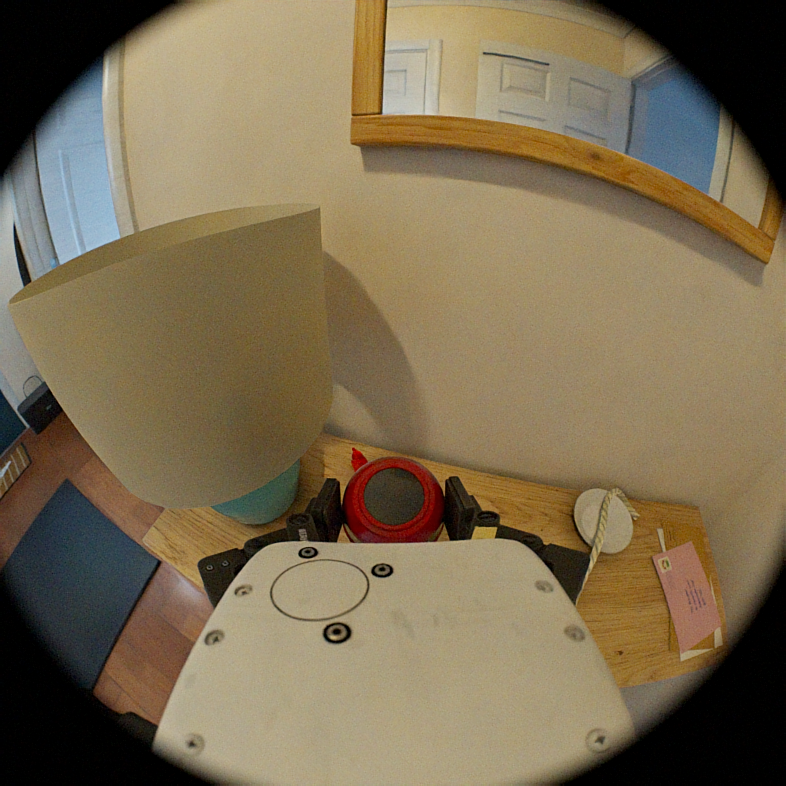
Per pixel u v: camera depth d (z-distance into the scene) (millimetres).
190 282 103
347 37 148
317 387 220
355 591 63
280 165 249
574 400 316
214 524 324
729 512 311
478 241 250
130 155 261
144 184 291
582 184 184
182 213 311
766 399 191
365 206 259
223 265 111
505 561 74
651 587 239
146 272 87
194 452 146
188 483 157
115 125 215
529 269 249
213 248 104
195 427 138
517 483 400
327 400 250
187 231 254
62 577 606
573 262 229
